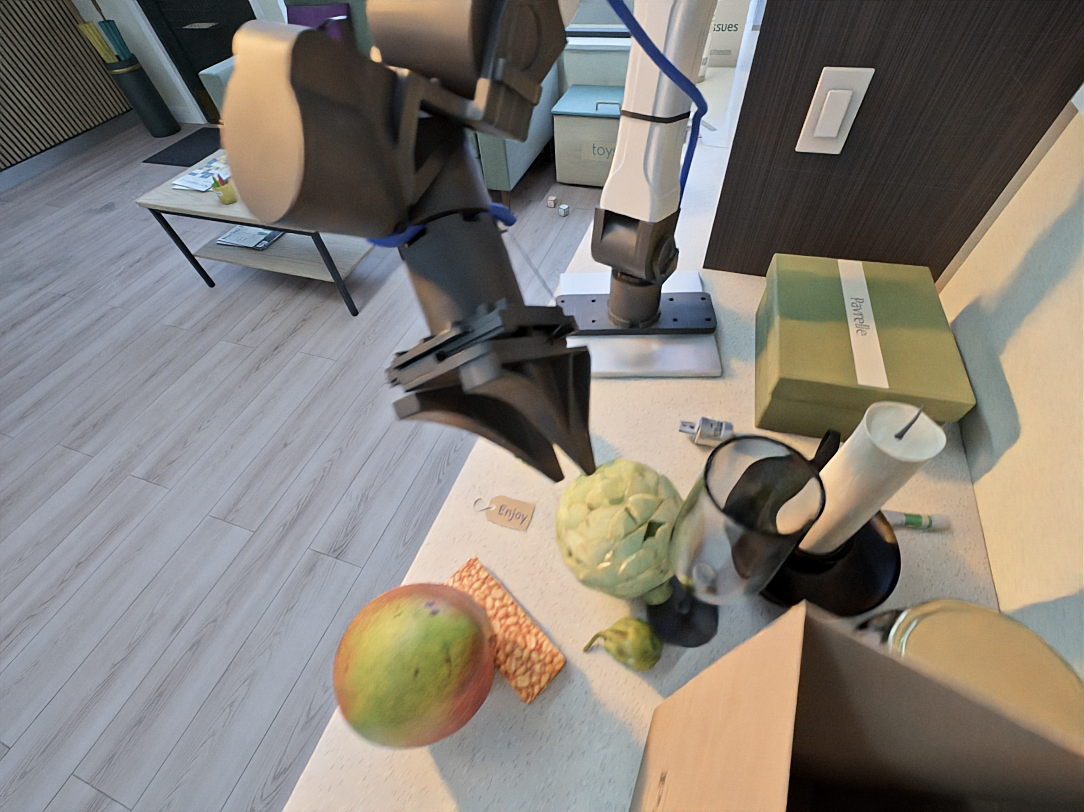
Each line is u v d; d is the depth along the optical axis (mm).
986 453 421
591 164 2434
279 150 170
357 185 185
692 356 534
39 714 1144
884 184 501
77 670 1201
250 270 2284
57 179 3115
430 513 1407
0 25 2879
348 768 329
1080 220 379
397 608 271
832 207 535
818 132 473
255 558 1357
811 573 360
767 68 459
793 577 360
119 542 1419
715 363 525
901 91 439
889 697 123
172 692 1154
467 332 203
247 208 190
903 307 454
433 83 199
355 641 269
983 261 497
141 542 1414
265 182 179
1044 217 421
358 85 178
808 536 334
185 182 1920
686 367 525
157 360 1922
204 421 1697
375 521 1403
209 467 1569
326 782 325
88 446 1662
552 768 321
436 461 1521
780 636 121
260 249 2060
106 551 1404
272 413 1699
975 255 514
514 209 2467
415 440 1579
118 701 1150
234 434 1650
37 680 1193
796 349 430
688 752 181
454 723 278
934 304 454
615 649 338
